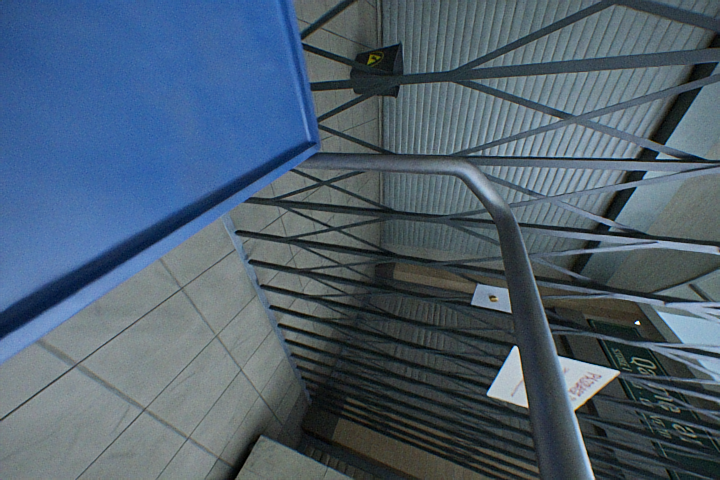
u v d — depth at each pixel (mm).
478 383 1053
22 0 117
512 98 470
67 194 141
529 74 425
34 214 130
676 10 351
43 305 133
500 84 2189
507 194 2719
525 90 2156
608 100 2019
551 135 2277
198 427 1005
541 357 167
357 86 529
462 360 978
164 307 804
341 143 1901
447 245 3365
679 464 917
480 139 2491
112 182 159
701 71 1730
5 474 533
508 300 713
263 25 256
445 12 2042
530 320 191
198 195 216
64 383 602
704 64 1716
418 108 2519
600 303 2820
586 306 2830
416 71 2344
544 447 134
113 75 152
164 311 806
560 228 567
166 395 855
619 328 2670
